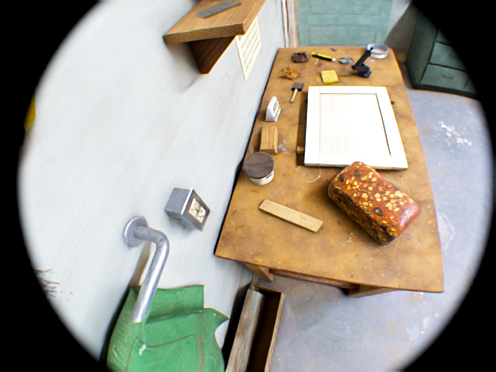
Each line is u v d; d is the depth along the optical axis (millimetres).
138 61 315
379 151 721
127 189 329
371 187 561
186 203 420
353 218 633
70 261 240
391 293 1192
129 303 291
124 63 290
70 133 230
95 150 267
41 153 197
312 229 633
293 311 1247
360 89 900
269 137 839
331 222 653
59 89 206
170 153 426
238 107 764
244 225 698
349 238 618
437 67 1733
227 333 907
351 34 2173
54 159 214
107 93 272
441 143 1674
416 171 689
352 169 608
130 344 244
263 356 1134
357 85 974
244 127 851
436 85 1890
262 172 714
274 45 1211
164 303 420
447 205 1395
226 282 833
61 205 227
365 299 1206
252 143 886
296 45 2483
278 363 1108
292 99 973
